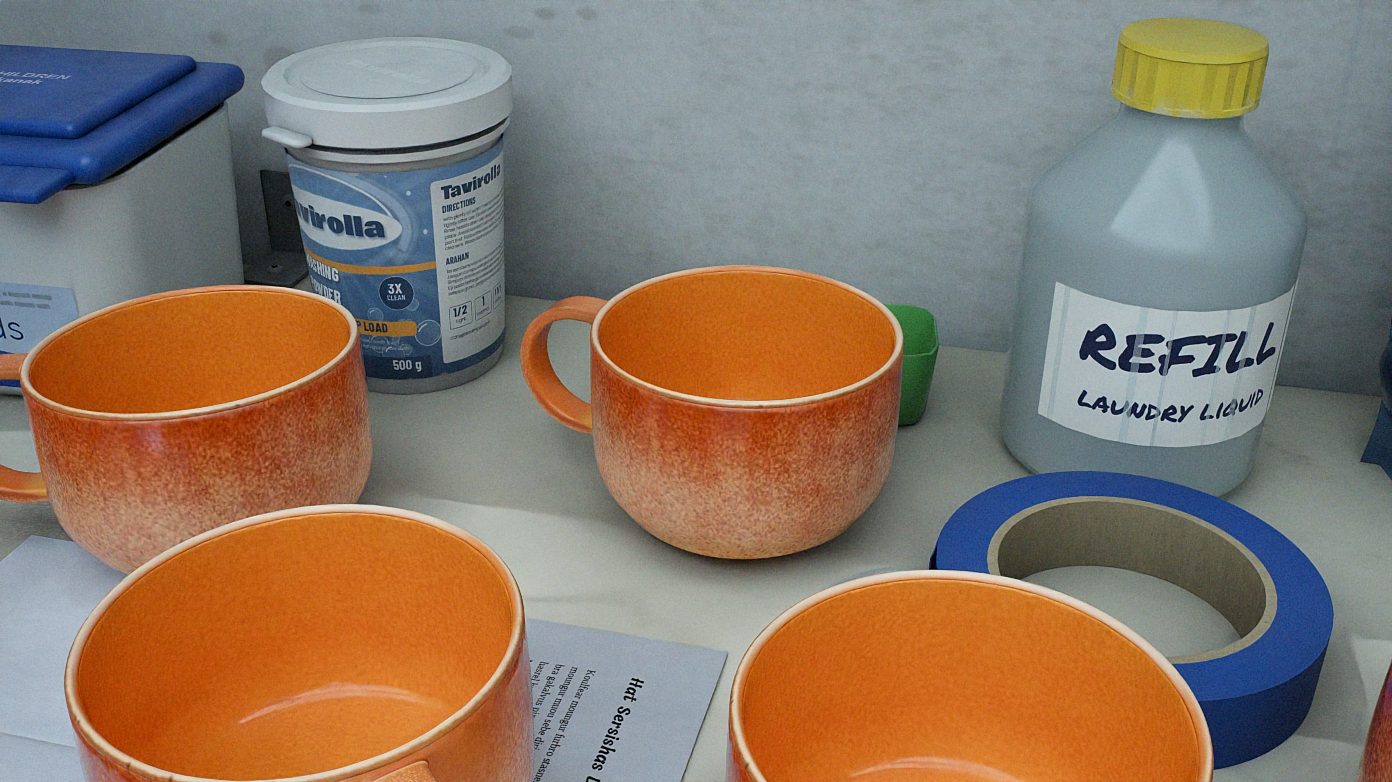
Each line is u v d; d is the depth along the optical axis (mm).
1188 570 452
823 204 604
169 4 636
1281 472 517
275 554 366
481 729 304
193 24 637
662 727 397
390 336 547
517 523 486
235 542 359
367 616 381
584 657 423
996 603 345
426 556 366
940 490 505
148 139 525
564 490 504
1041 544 457
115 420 401
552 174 628
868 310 480
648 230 630
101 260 521
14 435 534
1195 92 443
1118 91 463
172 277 558
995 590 343
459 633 372
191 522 416
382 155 506
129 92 537
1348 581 459
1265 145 547
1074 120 561
